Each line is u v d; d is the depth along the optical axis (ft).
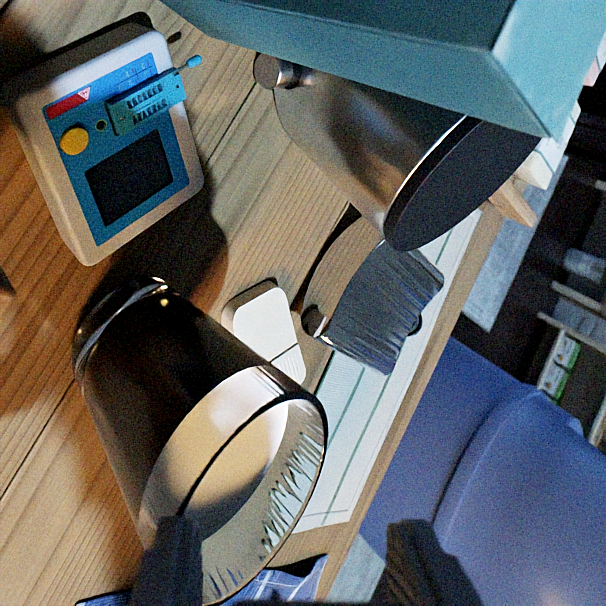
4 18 0.684
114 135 0.723
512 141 0.878
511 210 1.568
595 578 2.636
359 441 1.476
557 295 11.856
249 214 1.039
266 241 1.086
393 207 0.804
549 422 3.243
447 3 0.415
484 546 2.877
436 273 1.316
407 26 0.429
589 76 1.602
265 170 1.042
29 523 0.864
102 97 0.701
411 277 1.255
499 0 0.388
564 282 11.986
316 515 1.408
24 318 0.785
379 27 0.447
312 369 1.281
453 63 0.421
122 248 0.869
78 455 0.898
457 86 0.473
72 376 0.858
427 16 0.421
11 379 0.792
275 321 1.070
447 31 0.403
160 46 0.740
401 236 0.860
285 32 0.606
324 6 0.500
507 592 2.750
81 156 0.699
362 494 1.578
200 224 0.965
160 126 0.767
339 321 1.120
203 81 0.903
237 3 0.595
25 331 0.790
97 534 0.960
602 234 12.133
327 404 1.333
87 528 0.943
